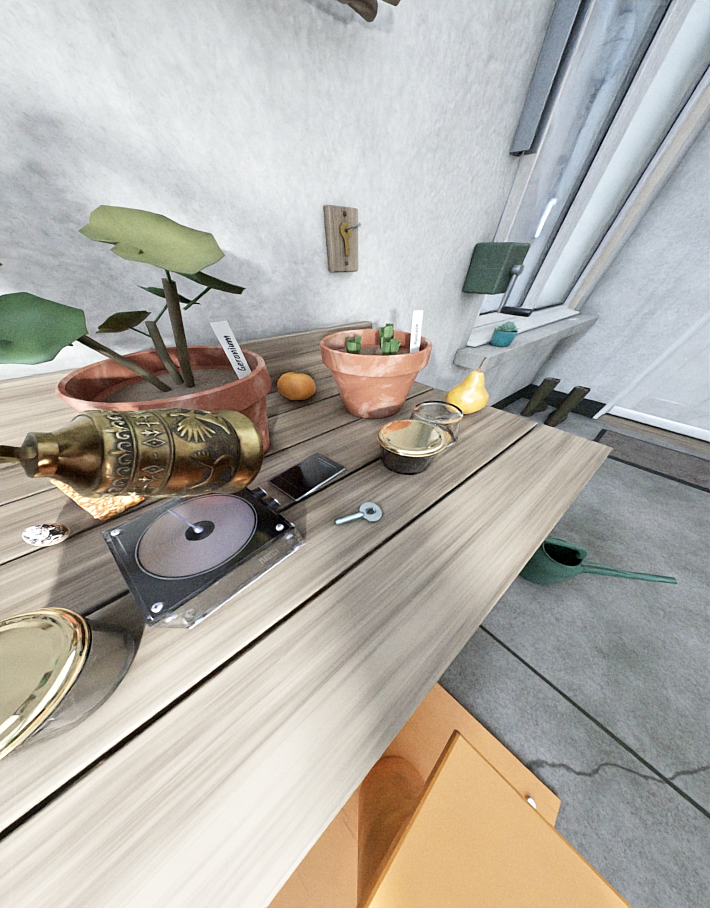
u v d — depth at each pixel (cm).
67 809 13.2
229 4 23.9
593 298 149.5
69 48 20.9
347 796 13.6
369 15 28.1
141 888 11.6
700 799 56.1
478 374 39.6
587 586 92.0
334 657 18.3
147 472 12.1
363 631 19.6
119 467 11.2
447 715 65.2
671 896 47.6
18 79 20.5
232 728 15.5
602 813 54.6
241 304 40.6
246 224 34.7
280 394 52.0
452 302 73.6
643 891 47.9
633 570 96.8
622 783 57.7
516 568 23.6
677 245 119.8
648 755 61.0
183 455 12.9
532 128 49.0
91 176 25.2
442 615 20.5
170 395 27.1
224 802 13.4
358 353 38.1
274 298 43.1
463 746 17.9
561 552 94.3
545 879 14.1
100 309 31.5
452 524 27.4
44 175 23.7
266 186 33.5
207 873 11.9
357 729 15.5
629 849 51.3
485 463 35.8
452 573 23.2
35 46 20.1
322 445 38.4
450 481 32.6
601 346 159.8
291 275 42.4
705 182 106.4
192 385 28.6
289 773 14.2
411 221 49.4
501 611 85.3
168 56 23.7
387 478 32.9
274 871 12.0
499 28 38.0
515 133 50.8
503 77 42.7
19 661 13.5
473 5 34.5
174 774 14.1
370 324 56.6
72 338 16.9
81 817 13.1
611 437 166.0
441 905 13.6
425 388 55.0
